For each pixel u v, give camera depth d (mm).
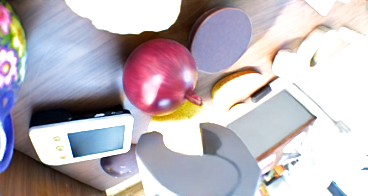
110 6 112
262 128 1268
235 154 128
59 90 194
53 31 150
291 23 283
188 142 253
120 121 227
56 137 196
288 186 2151
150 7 121
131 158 311
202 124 197
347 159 1054
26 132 207
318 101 1115
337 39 399
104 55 193
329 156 1222
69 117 204
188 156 132
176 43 177
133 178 2187
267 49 304
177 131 244
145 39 202
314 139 1327
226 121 416
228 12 181
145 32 196
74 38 165
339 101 939
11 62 83
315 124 1244
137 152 146
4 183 179
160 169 121
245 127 1306
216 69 235
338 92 919
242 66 307
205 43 199
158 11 123
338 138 1065
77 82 199
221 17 183
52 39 154
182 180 109
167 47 167
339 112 973
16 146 213
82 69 192
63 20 148
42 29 143
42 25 141
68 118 202
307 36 329
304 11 274
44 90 185
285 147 1267
